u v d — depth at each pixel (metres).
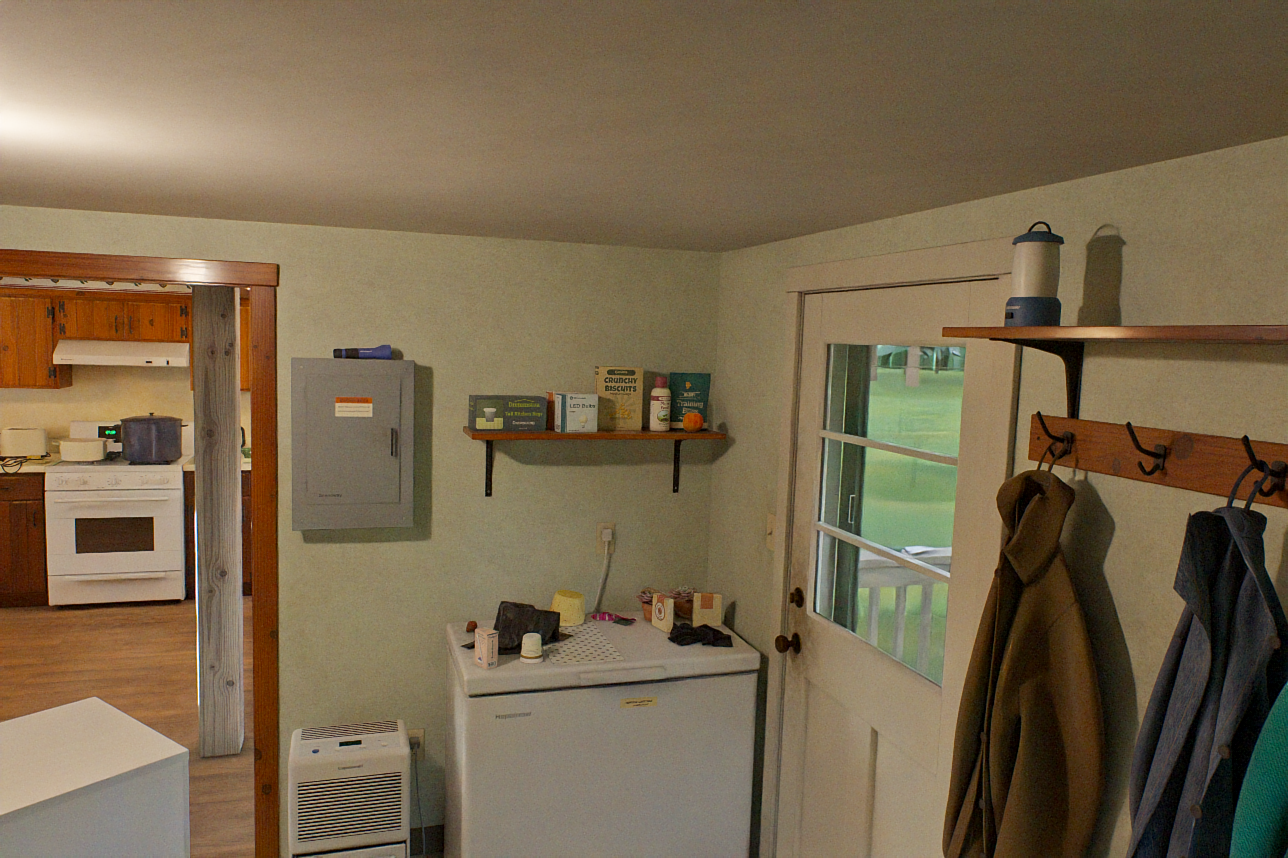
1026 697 1.630
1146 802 1.321
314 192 2.154
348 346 2.910
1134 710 1.551
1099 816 1.622
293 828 2.665
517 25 0.951
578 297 3.123
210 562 3.736
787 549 2.757
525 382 3.098
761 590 2.943
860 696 2.384
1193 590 1.266
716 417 3.302
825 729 2.591
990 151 1.470
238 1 0.908
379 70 1.131
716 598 3.072
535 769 2.647
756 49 1.002
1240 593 1.258
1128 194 1.564
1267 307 1.327
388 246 2.916
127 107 1.368
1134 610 1.551
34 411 6.098
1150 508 1.521
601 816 2.728
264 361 2.822
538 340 3.096
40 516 5.629
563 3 0.884
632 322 3.192
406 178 1.916
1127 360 1.566
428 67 1.112
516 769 2.629
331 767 2.678
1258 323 1.341
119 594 5.745
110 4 0.928
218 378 3.672
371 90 1.226
